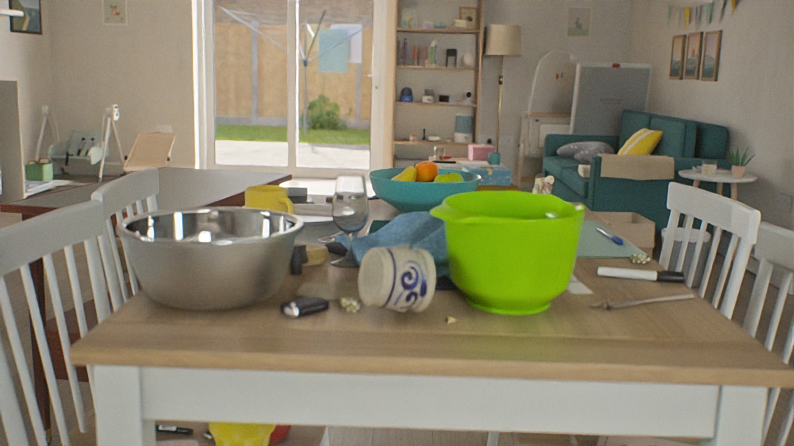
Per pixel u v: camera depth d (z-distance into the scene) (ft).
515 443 4.524
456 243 3.583
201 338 3.174
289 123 25.271
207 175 8.901
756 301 4.668
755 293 4.671
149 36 24.277
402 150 24.786
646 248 14.485
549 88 24.461
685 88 18.978
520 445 4.446
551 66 24.334
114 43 24.327
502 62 23.683
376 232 4.993
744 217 5.228
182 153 24.952
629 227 14.376
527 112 23.162
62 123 24.809
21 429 3.763
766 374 3.021
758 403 3.183
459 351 3.116
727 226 5.540
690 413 3.222
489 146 19.986
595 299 3.900
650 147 17.437
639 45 22.917
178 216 4.017
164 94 24.608
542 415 3.230
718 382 3.029
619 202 15.870
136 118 24.757
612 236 5.232
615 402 3.216
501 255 3.447
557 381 3.201
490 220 3.413
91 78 24.536
